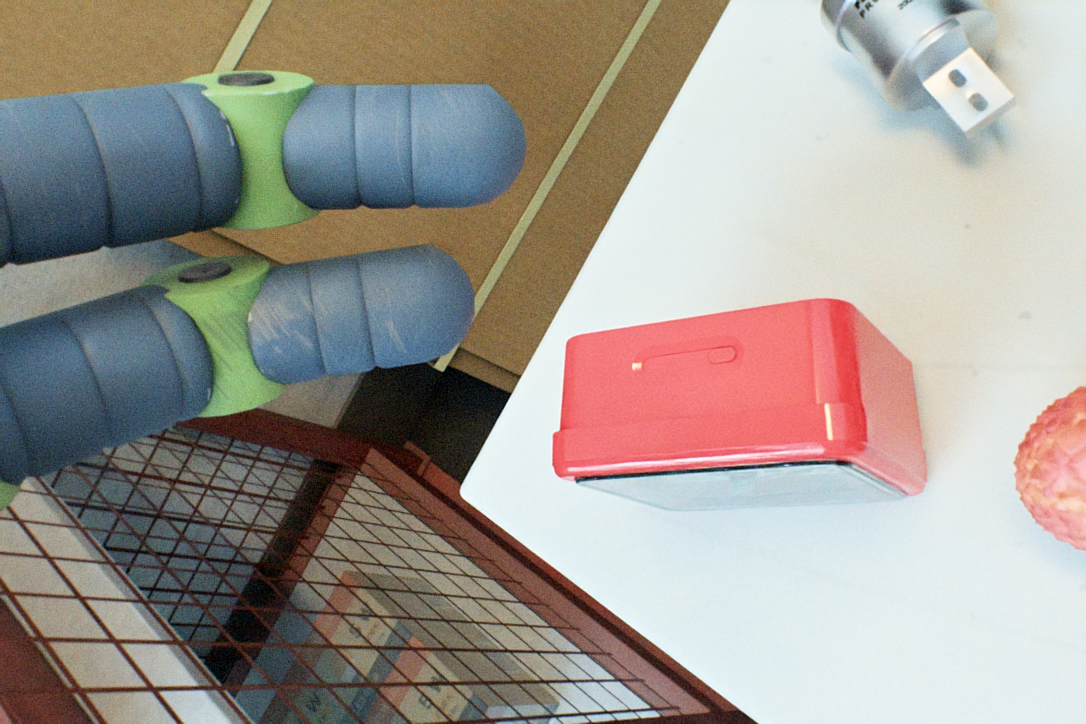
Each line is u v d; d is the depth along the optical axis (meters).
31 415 0.099
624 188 1.050
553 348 0.294
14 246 0.099
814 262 0.259
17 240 0.099
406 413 1.262
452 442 1.245
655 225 0.286
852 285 0.252
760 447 0.193
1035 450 0.196
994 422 0.228
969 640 0.220
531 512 0.285
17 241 0.099
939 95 0.235
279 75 0.117
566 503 0.280
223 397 0.114
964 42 0.231
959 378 0.234
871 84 0.245
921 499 0.232
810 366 0.192
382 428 1.243
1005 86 0.227
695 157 0.285
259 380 0.116
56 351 0.102
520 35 0.913
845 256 0.255
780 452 0.191
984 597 0.220
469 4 0.874
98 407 0.103
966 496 0.227
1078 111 0.234
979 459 0.227
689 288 0.276
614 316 0.286
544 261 1.029
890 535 0.233
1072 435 0.190
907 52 0.230
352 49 0.832
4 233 0.097
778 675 0.239
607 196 1.042
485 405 1.232
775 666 0.240
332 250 0.893
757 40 0.283
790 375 0.194
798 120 0.271
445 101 0.113
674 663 1.030
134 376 0.105
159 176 0.103
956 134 0.248
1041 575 0.216
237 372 0.114
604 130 1.007
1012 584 0.218
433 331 0.117
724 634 0.248
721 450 0.197
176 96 0.107
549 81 0.949
